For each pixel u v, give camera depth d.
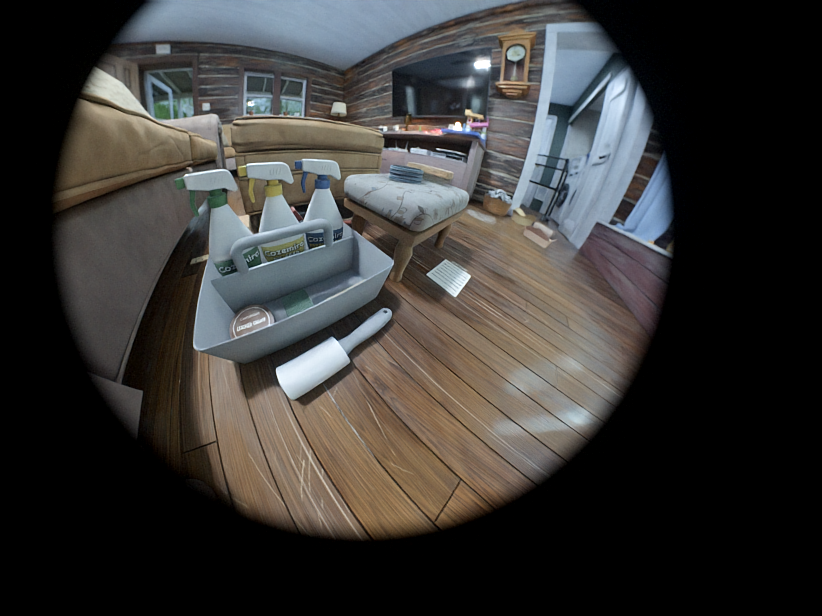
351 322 0.262
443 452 0.067
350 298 0.231
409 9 0.766
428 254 0.486
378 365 0.190
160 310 0.153
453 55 0.872
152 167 0.123
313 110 2.595
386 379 0.169
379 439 0.092
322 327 0.233
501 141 1.040
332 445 0.082
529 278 0.368
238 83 1.484
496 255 0.501
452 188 0.385
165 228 0.172
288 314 0.227
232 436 0.060
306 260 0.288
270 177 0.224
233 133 0.290
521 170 0.970
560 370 0.102
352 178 0.376
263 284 0.242
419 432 0.096
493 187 1.254
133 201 0.093
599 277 0.304
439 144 1.568
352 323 0.260
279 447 0.068
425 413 0.118
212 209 0.178
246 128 0.304
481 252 0.517
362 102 2.400
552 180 1.612
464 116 1.160
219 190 0.179
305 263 0.289
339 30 1.220
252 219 0.458
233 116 1.740
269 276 0.245
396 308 0.297
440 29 0.912
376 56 1.768
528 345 0.174
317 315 0.195
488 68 0.727
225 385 0.112
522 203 2.245
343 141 0.510
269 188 0.229
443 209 0.282
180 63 0.743
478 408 0.108
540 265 0.436
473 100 1.003
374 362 0.195
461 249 0.528
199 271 0.284
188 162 0.274
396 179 0.342
